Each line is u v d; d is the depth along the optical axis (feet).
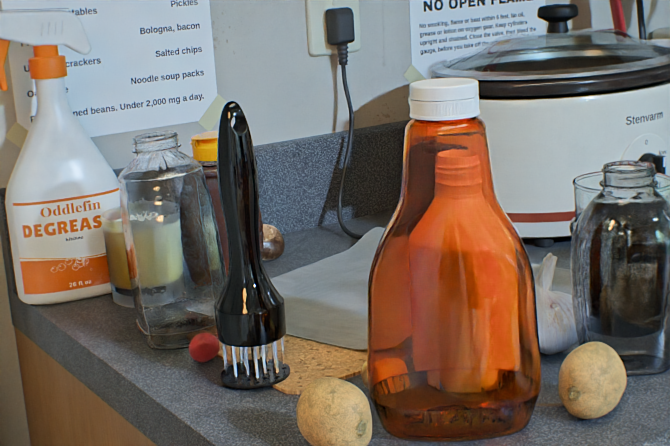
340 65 4.090
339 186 4.014
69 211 3.290
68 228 3.299
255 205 2.546
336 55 4.073
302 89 4.019
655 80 3.598
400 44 4.222
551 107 3.469
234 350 2.593
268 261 3.662
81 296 3.361
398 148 4.218
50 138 3.254
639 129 3.565
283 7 3.916
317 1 3.967
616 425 2.307
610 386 2.286
